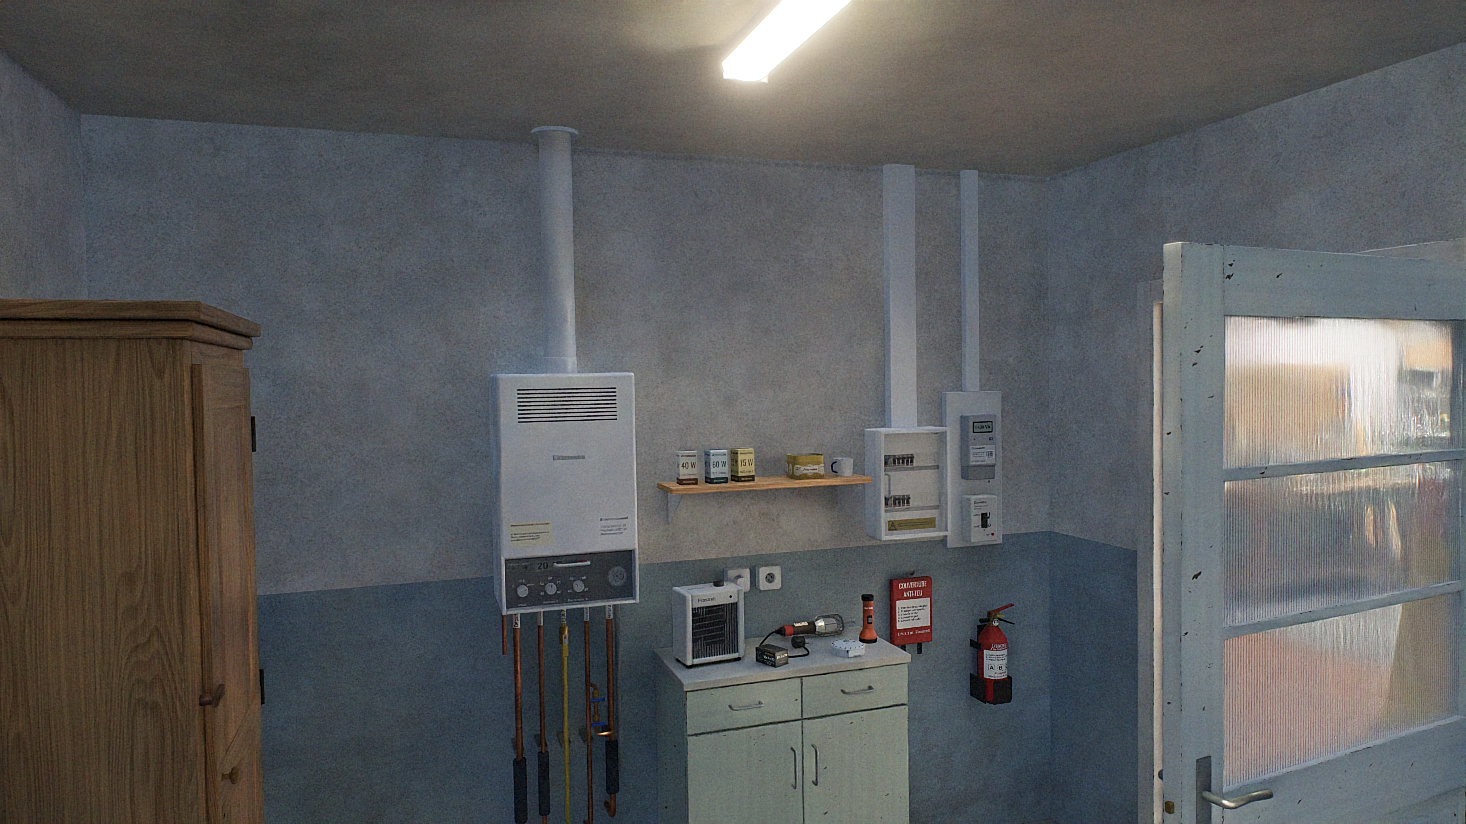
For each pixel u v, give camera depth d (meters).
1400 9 2.034
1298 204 2.671
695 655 3.041
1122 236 3.332
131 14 1.948
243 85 2.420
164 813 1.782
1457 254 2.259
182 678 1.786
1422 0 1.986
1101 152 3.313
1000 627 3.695
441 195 2.970
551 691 3.126
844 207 3.427
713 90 2.527
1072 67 2.385
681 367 3.242
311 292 2.855
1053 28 2.113
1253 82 2.534
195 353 1.867
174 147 2.726
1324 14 2.055
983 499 3.546
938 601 3.600
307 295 2.851
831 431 3.434
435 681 3.004
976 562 3.651
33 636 1.706
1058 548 3.710
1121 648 3.391
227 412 2.099
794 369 3.379
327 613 2.894
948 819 3.641
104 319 1.719
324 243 2.863
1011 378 3.680
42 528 1.706
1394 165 2.408
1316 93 2.609
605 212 3.141
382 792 2.960
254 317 2.806
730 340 3.297
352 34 2.080
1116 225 3.359
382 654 2.949
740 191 3.294
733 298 3.297
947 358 3.584
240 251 2.789
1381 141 2.439
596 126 2.866
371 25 2.029
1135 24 2.096
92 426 1.727
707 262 3.262
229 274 2.781
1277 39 2.207
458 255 2.991
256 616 2.358
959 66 2.363
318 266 2.859
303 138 2.836
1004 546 3.691
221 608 1.959
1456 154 2.266
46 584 1.710
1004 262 3.656
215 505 1.911
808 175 3.377
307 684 2.881
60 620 1.719
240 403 2.226
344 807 2.925
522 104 2.626
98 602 1.737
